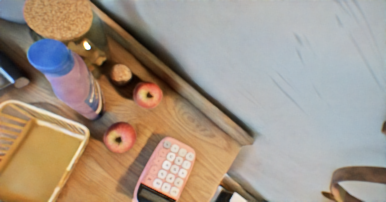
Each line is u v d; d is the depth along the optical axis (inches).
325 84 9.51
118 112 16.69
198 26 11.94
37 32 10.86
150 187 14.86
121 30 16.75
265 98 13.32
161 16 13.48
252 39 10.16
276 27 8.81
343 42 7.55
